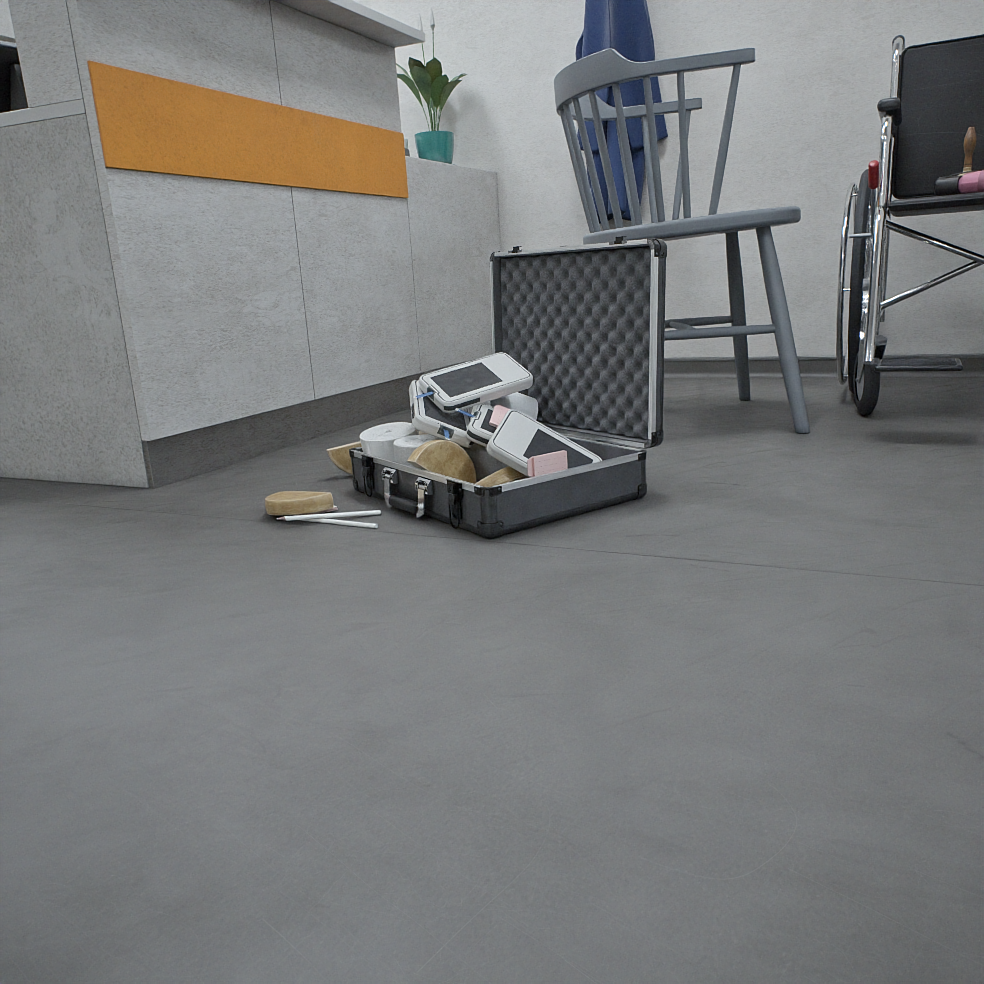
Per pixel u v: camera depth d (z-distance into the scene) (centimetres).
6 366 186.9
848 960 49.9
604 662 88.5
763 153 273.4
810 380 276.8
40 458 189.8
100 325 172.3
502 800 66.4
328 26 219.3
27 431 189.4
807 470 162.2
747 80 270.2
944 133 221.2
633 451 149.2
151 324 173.3
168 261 176.4
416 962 51.4
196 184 182.1
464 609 104.5
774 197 275.2
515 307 174.6
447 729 77.2
